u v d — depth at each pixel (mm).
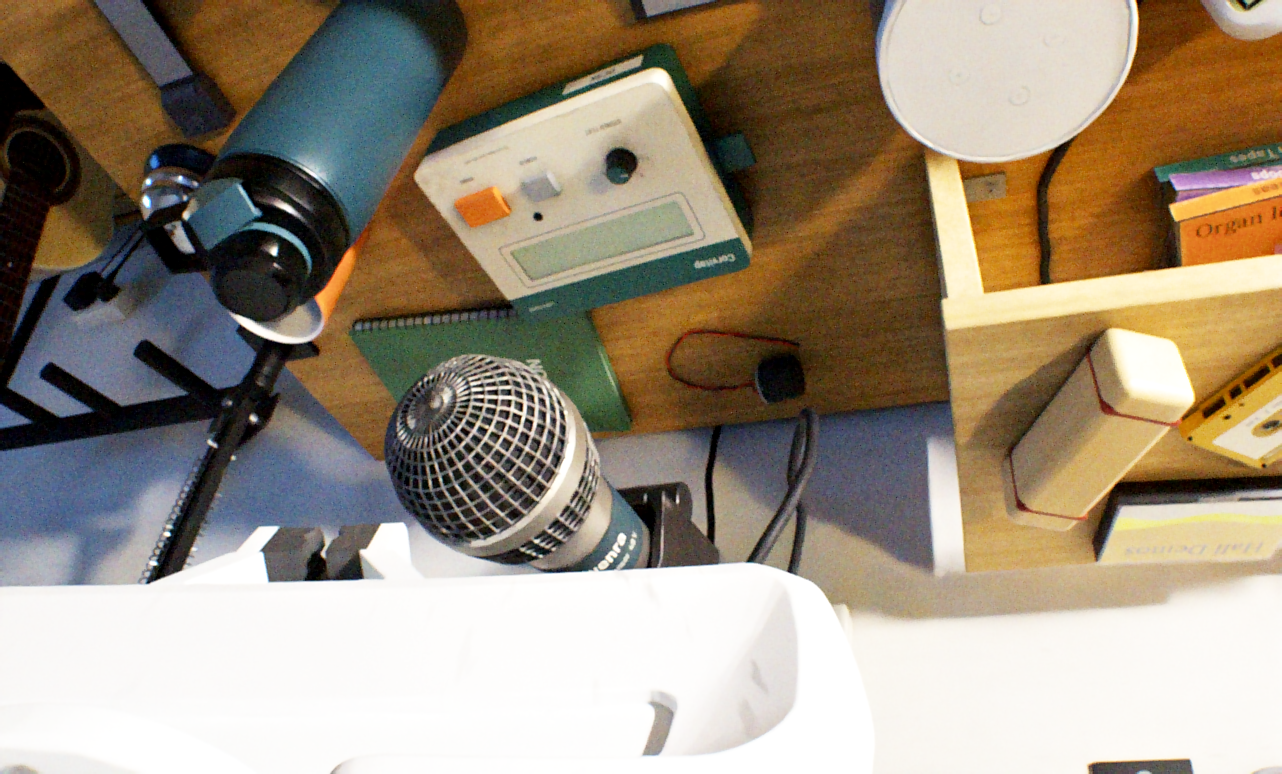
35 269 1000
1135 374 334
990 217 513
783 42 441
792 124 482
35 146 991
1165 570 537
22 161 974
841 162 498
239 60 487
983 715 522
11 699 104
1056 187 488
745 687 106
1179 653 500
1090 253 523
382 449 826
